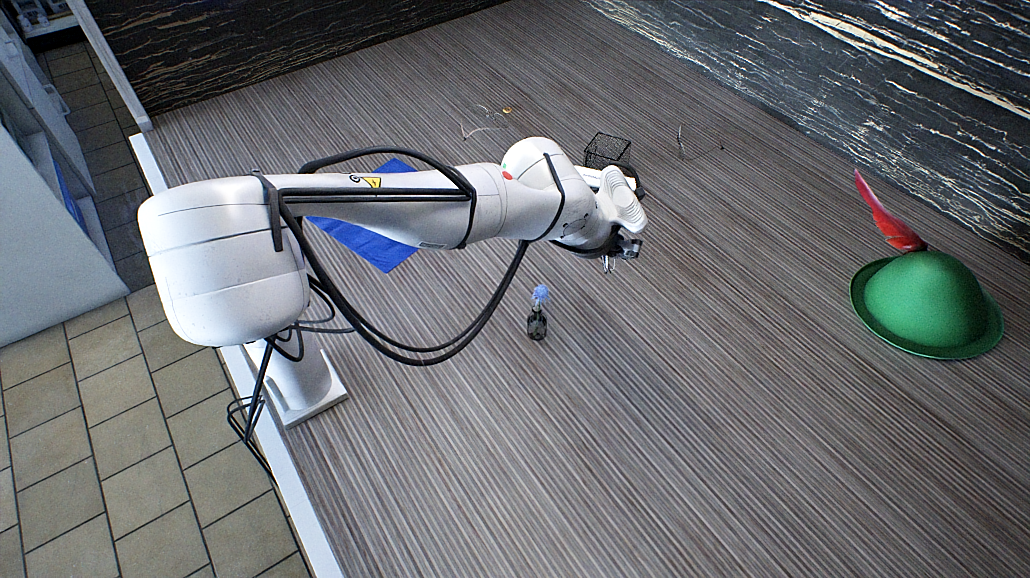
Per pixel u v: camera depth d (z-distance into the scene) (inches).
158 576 63.44
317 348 37.98
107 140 113.98
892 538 33.78
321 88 65.48
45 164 82.95
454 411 39.62
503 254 48.70
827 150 56.17
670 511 35.04
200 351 81.92
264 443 38.65
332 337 43.79
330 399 39.71
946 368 40.74
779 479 36.10
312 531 34.98
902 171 51.32
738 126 58.98
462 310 45.08
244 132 60.56
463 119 61.04
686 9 63.03
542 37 71.41
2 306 80.03
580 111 61.38
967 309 40.20
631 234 49.77
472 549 33.96
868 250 47.89
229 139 59.86
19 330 83.24
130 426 74.87
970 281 40.13
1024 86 41.67
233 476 70.28
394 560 33.70
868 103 51.21
